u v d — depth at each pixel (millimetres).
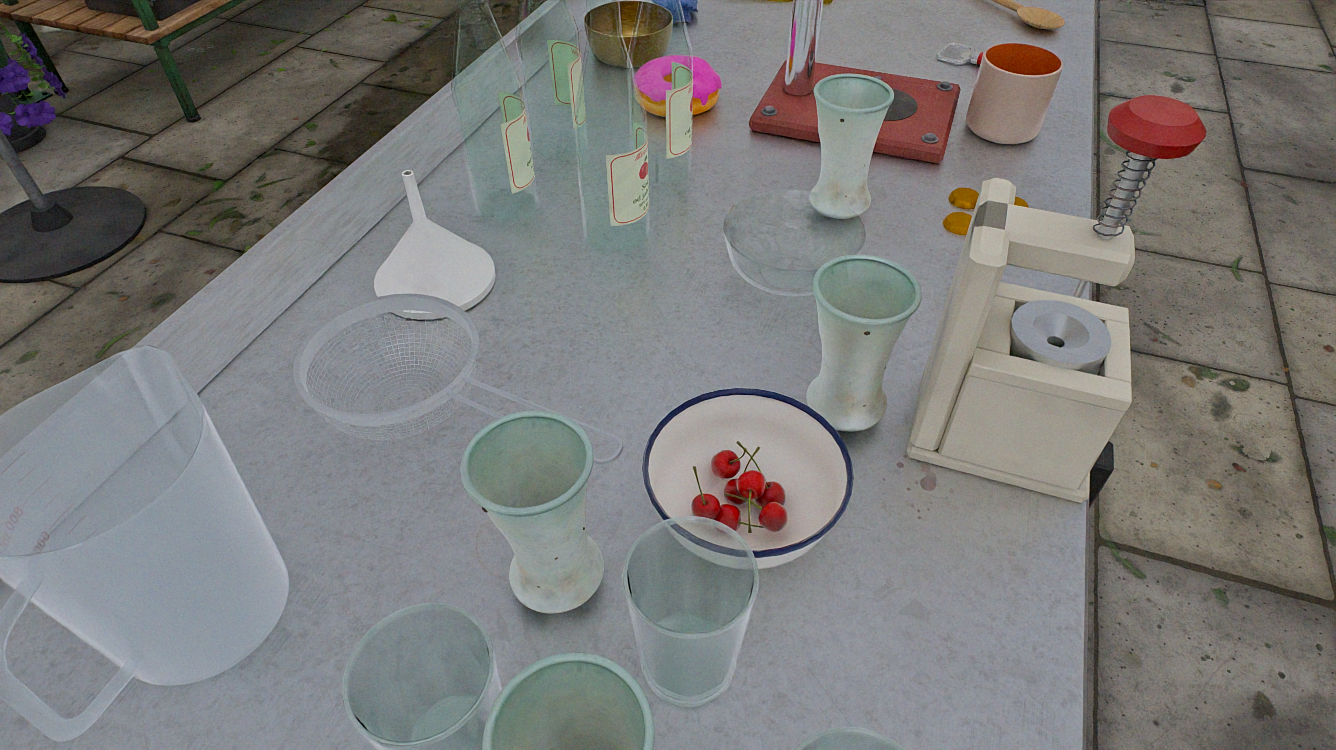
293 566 521
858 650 480
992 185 499
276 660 477
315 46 3099
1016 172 841
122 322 2007
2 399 1828
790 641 485
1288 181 2426
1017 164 852
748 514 512
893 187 823
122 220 2263
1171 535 1568
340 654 480
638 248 754
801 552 485
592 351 658
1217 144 2575
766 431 566
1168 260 2163
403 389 630
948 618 494
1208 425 1761
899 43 1057
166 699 462
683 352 657
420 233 671
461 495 559
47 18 2551
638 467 576
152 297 2073
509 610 499
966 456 557
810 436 547
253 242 2234
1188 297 2058
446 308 617
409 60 3012
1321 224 2274
